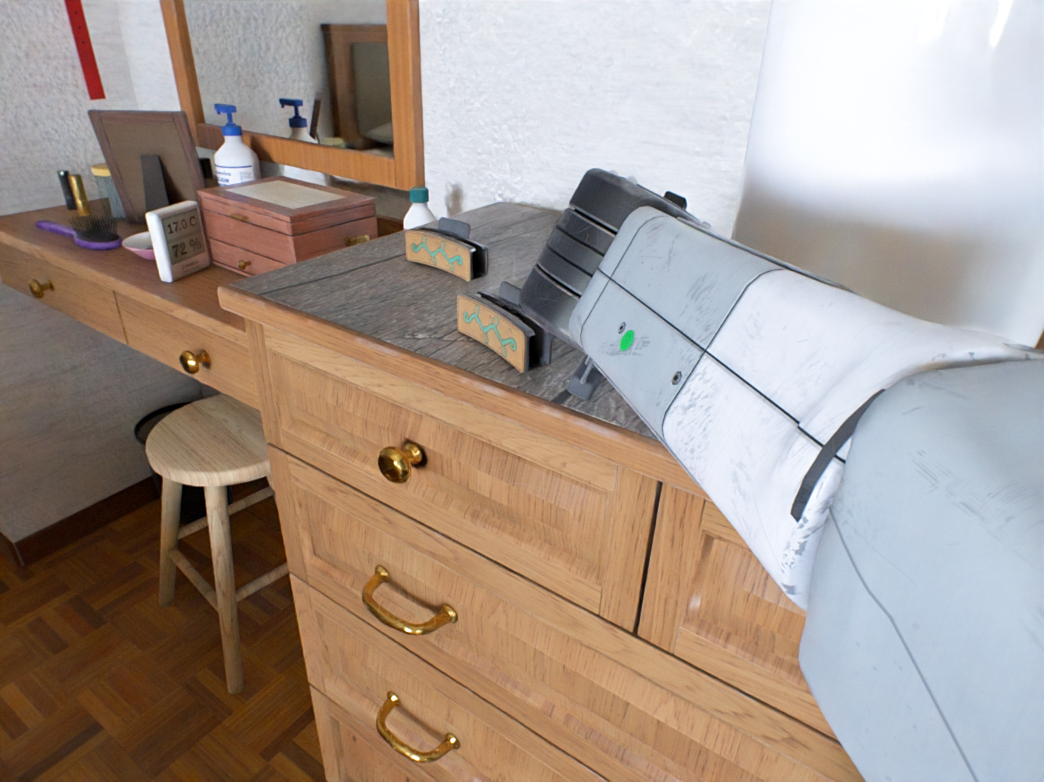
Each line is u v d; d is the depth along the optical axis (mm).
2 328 1374
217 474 1139
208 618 1436
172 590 1446
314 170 1181
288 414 703
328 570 777
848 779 456
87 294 1091
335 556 751
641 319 223
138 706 1252
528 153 949
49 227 1174
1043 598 91
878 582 114
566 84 877
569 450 486
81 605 1457
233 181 1180
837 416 132
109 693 1274
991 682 95
